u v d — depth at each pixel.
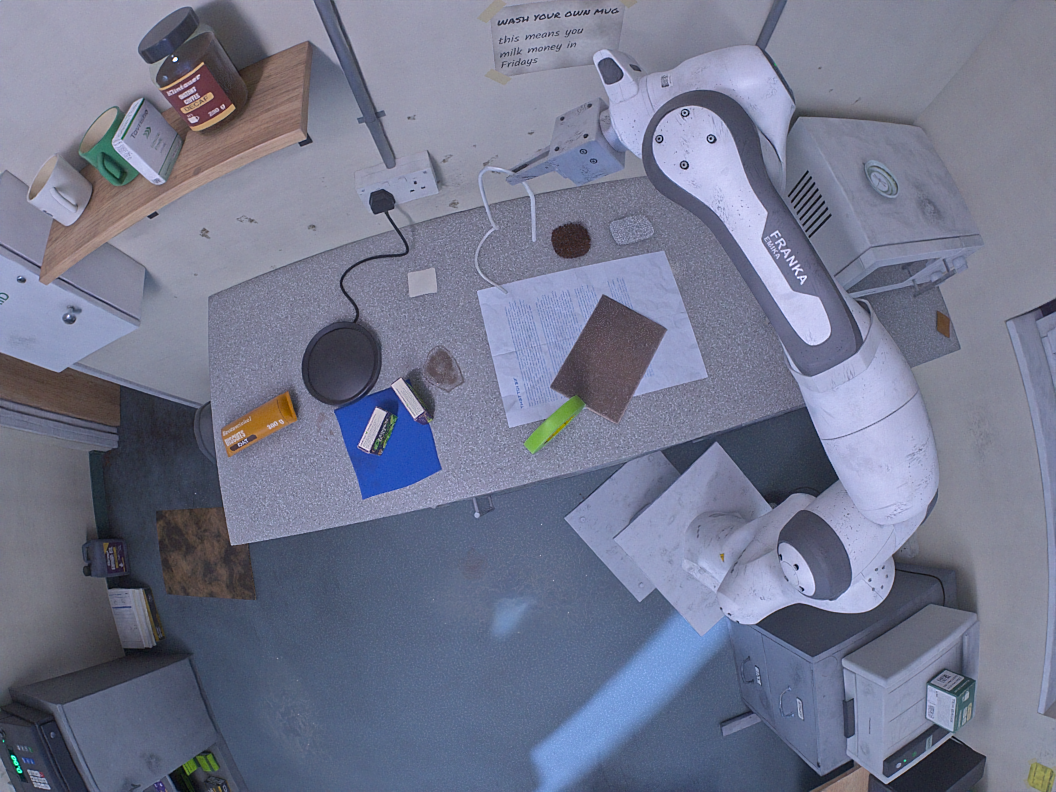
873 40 0.594
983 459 0.937
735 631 1.609
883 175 0.749
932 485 0.313
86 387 1.597
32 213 0.412
